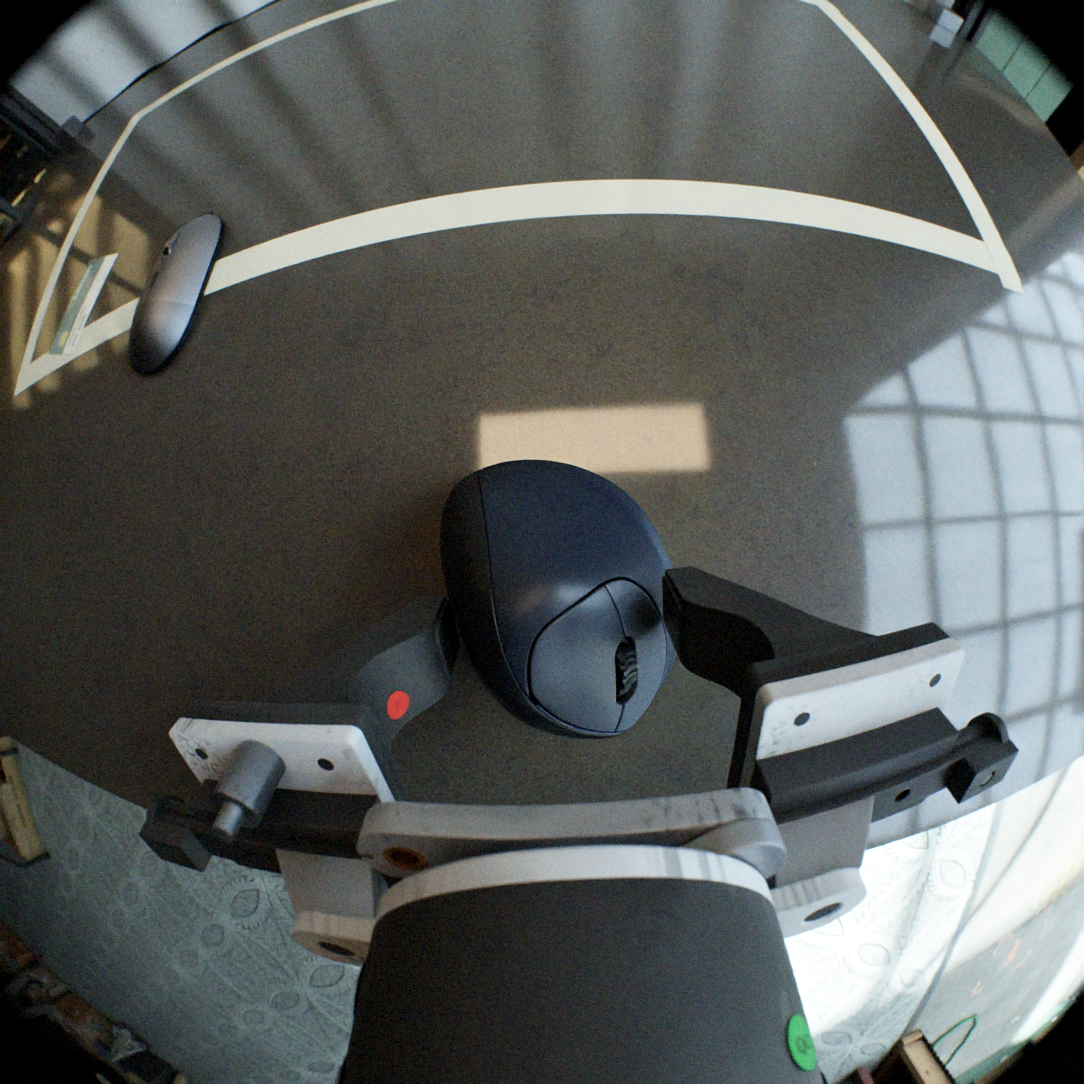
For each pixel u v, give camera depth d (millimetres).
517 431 187
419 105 208
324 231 205
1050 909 687
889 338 175
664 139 191
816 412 176
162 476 205
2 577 223
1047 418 161
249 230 212
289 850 67
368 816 55
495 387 189
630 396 184
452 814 54
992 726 62
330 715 74
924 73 179
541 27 207
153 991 1006
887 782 62
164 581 200
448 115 205
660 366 184
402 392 193
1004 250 167
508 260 193
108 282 226
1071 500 157
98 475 212
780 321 180
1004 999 641
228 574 196
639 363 185
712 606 113
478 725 181
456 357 192
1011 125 167
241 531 197
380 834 51
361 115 212
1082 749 143
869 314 176
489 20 213
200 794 71
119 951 1033
